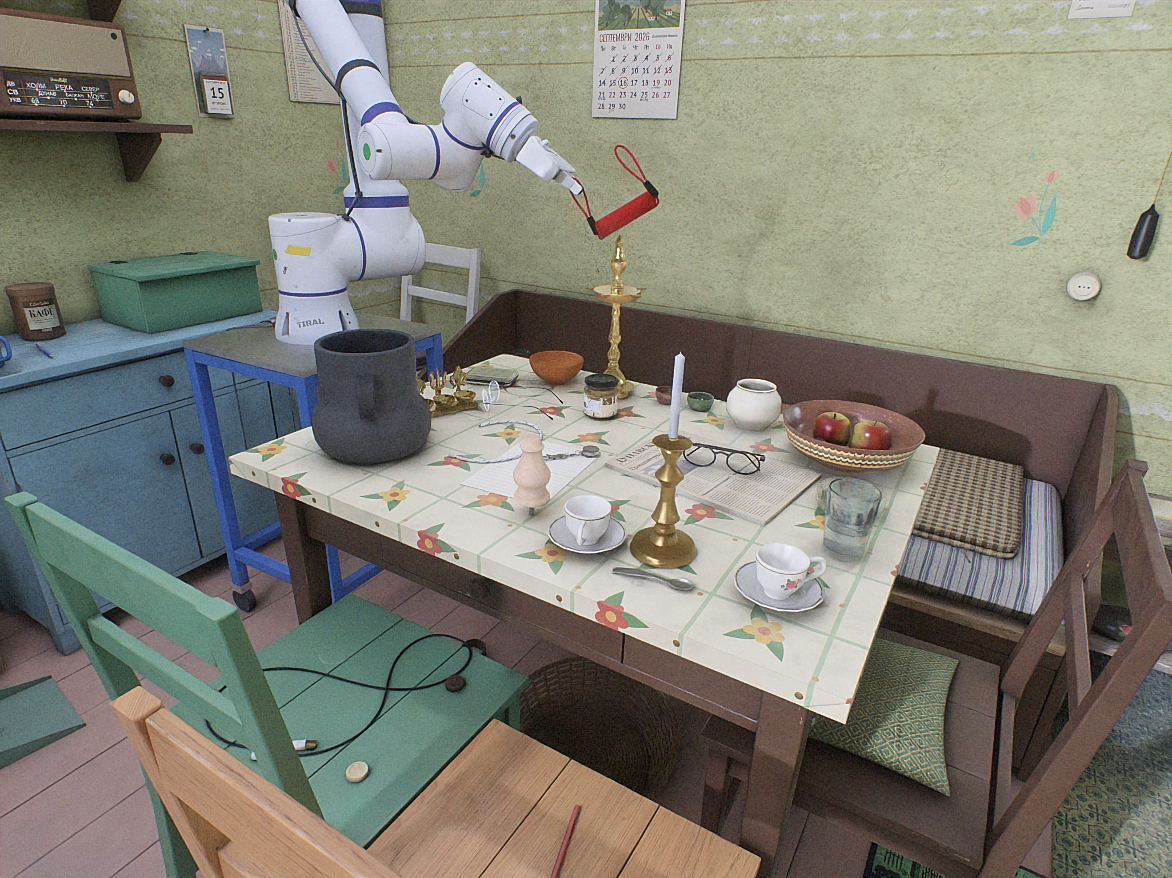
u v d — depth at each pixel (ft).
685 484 3.616
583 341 8.309
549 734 5.224
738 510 3.379
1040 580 4.710
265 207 7.689
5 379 4.974
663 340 7.752
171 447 6.198
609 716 5.403
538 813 2.981
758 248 7.042
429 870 2.738
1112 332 5.769
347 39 4.492
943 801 3.083
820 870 4.339
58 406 5.350
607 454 3.989
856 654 2.491
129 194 6.500
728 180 6.973
